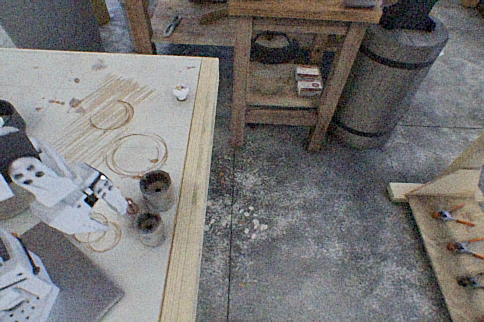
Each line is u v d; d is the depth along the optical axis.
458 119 1.794
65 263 0.393
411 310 1.132
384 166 1.551
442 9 2.664
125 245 0.422
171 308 0.376
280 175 1.489
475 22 2.540
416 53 1.165
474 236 1.275
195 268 0.409
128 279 0.395
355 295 1.157
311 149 1.581
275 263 1.221
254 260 1.225
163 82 0.642
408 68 1.219
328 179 1.486
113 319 0.365
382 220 1.360
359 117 1.473
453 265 1.194
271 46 1.712
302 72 1.492
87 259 0.397
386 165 1.556
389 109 1.401
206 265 1.205
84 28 1.536
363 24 1.033
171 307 0.377
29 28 1.396
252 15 0.987
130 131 0.553
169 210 0.459
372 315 1.116
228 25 1.820
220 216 1.340
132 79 0.644
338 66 1.171
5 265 0.282
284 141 1.626
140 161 0.513
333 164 1.545
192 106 0.601
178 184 0.488
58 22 1.419
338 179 1.489
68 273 0.385
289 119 1.423
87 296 0.370
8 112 0.557
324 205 1.396
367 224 1.345
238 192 1.419
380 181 1.492
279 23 1.048
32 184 0.236
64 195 0.265
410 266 1.235
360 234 1.314
